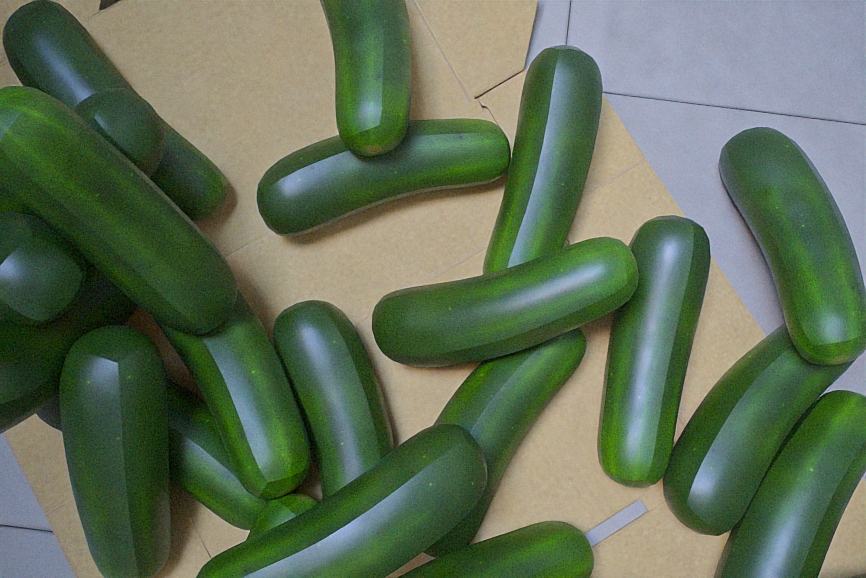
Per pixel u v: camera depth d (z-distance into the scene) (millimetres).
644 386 404
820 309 379
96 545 378
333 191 420
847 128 479
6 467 438
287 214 420
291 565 334
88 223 315
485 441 396
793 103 481
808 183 414
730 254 463
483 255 460
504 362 410
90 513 363
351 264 457
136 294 353
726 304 454
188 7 454
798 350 391
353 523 338
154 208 335
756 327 452
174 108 453
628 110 480
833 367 410
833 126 479
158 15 452
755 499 404
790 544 384
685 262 403
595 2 493
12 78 443
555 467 437
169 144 416
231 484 396
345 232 460
